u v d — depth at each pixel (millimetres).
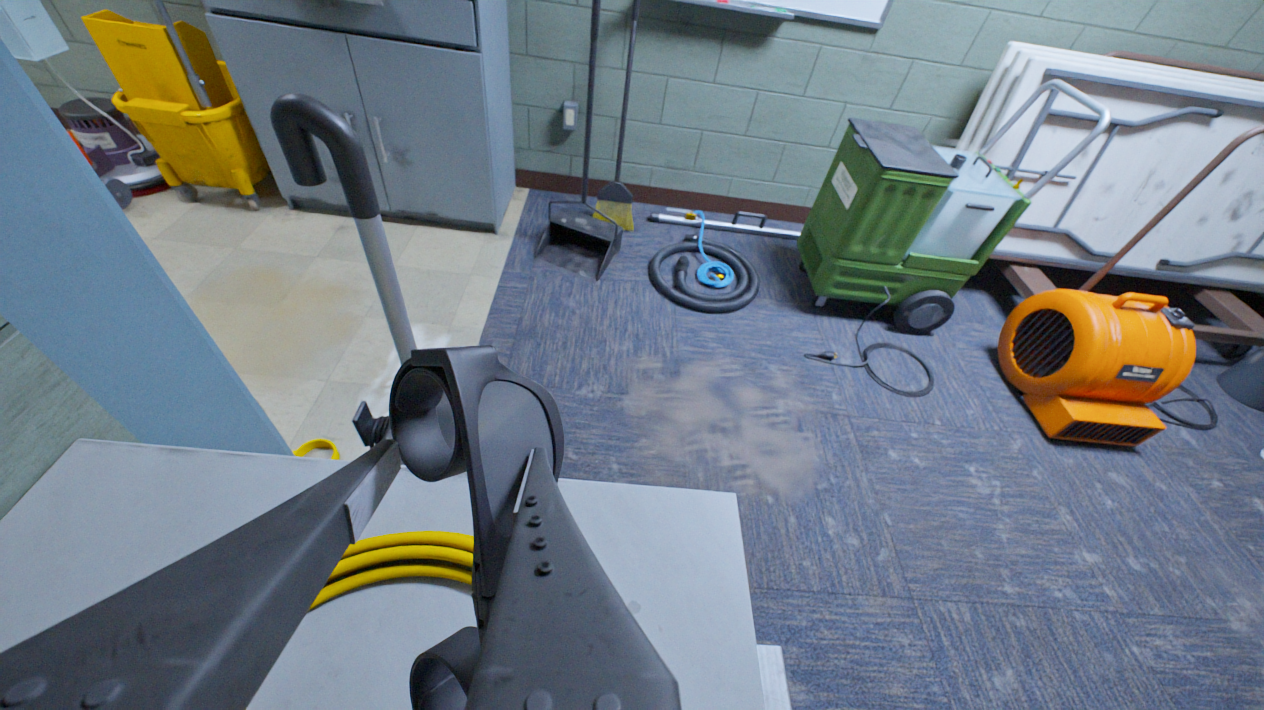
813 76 2108
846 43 2016
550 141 2340
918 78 2104
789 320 2060
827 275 1941
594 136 2317
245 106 1808
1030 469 1678
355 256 1987
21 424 358
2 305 575
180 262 1838
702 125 2269
